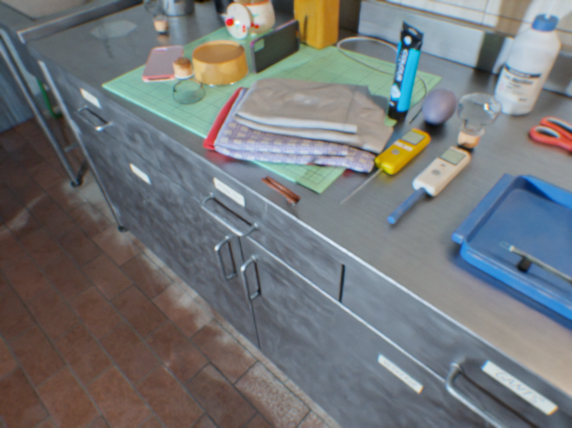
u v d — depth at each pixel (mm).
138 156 1024
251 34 1061
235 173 683
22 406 1315
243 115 723
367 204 619
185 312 1531
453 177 653
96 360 1414
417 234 573
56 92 1339
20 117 2558
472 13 877
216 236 944
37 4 1570
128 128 957
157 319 1515
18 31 1167
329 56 964
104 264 1708
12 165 2214
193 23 1151
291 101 775
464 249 526
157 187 1051
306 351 949
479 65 888
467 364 540
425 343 582
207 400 1303
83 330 1497
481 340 464
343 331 750
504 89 747
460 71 892
